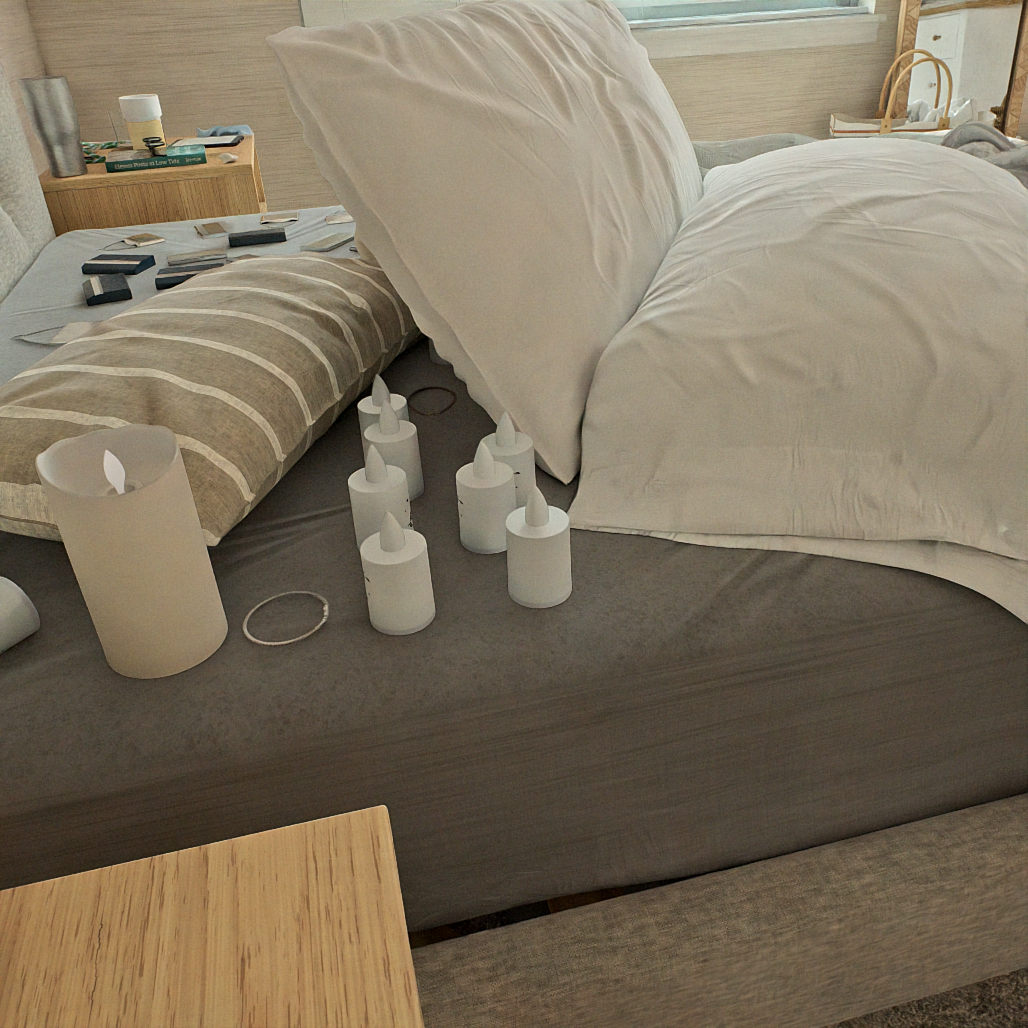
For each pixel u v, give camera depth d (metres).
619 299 0.840
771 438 0.729
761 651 0.610
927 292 0.721
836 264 0.762
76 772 0.533
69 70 2.474
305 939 0.345
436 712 0.570
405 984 0.328
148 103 1.921
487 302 0.714
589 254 0.812
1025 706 0.706
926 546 0.667
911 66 2.701
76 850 0.545
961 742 0.711
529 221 0.750
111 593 0.547
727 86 2.926
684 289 0.805
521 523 0.615
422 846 0.607
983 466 0.691
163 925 0.353
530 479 0.727
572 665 0.591
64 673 0.593
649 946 0.627
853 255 0.766
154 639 0.567
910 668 0.649
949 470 0.701
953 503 0.684
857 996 0.702
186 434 0.675
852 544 0.675
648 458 0.747
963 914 0.678
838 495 0.691
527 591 0.623
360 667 0.585
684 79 2.882
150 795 0.539
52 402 0.696
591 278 0.809
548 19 0.983
